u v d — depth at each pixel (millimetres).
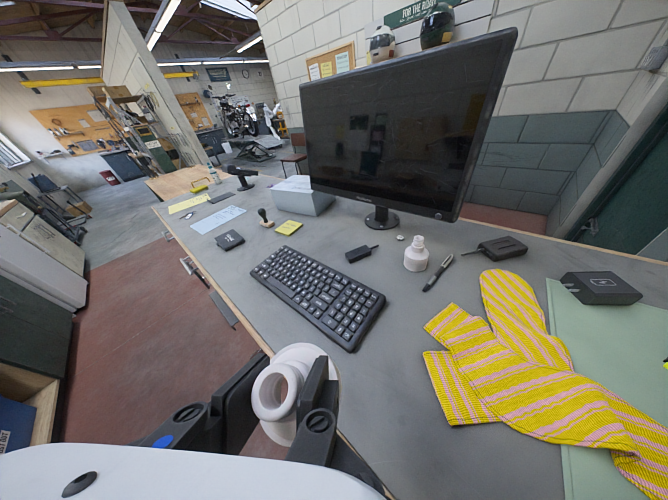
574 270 401
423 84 335
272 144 5207
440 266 454
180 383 1196
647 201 890
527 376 273
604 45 1268
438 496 210
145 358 1361
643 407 238
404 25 1838
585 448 220
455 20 1608
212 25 6181
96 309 1825
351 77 412
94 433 1058
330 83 450
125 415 1104
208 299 1715
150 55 2292
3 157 4431
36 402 1130
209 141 7648
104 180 6510
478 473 218
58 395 1209
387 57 1873
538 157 1747
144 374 1273
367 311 373
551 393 255
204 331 1463
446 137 345
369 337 355
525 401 254
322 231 657
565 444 224
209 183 1349
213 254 645
